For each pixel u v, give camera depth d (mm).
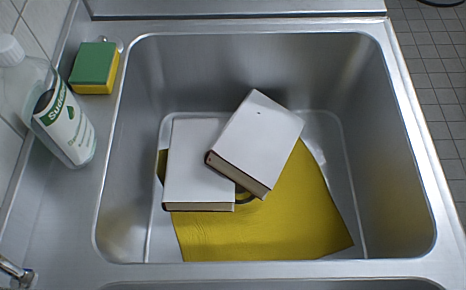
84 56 618
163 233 747
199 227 752
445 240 484
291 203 778
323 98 869
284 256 719
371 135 706
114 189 577
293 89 840
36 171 508
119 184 600
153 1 745
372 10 726
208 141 797
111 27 706
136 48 700
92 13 721
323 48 735
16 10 495
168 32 699
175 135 807
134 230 666
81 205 514
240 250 722
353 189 793
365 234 731
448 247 479
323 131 874
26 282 404
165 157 839
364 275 462
